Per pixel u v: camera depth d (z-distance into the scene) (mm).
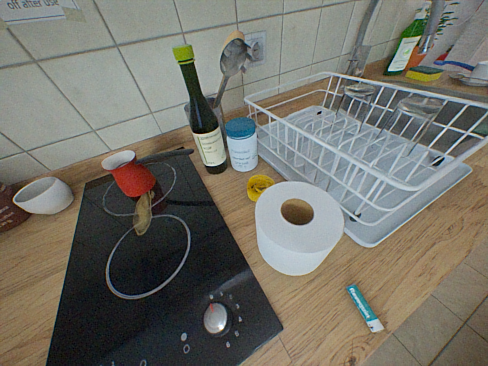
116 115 437
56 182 383
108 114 427
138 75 408
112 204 390
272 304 231
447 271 234
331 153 430
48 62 331
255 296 234
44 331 239
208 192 382
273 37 502
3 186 365
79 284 273
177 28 390
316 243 188
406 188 188
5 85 324
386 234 271
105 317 238
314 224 204
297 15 496
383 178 202
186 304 237
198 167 458
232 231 314
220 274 259
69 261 303
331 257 263
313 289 237
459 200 304
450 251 250
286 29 506
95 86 384
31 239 354
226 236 302
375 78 753
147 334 219
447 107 605
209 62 463
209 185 405
